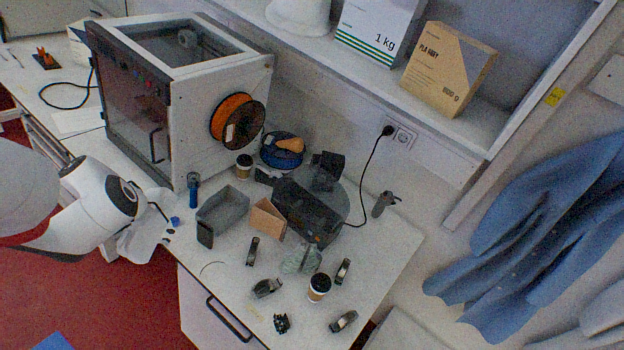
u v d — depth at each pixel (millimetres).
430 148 1162
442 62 831
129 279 1838
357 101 1252
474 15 956
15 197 402
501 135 760
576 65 857
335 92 1292
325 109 1452
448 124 843
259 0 1165
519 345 1394
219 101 1105
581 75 860
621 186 905
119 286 1797
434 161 1174
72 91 1494
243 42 1209
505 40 938
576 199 924
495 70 985
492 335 1333
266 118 1697
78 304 1681
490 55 750
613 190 924
